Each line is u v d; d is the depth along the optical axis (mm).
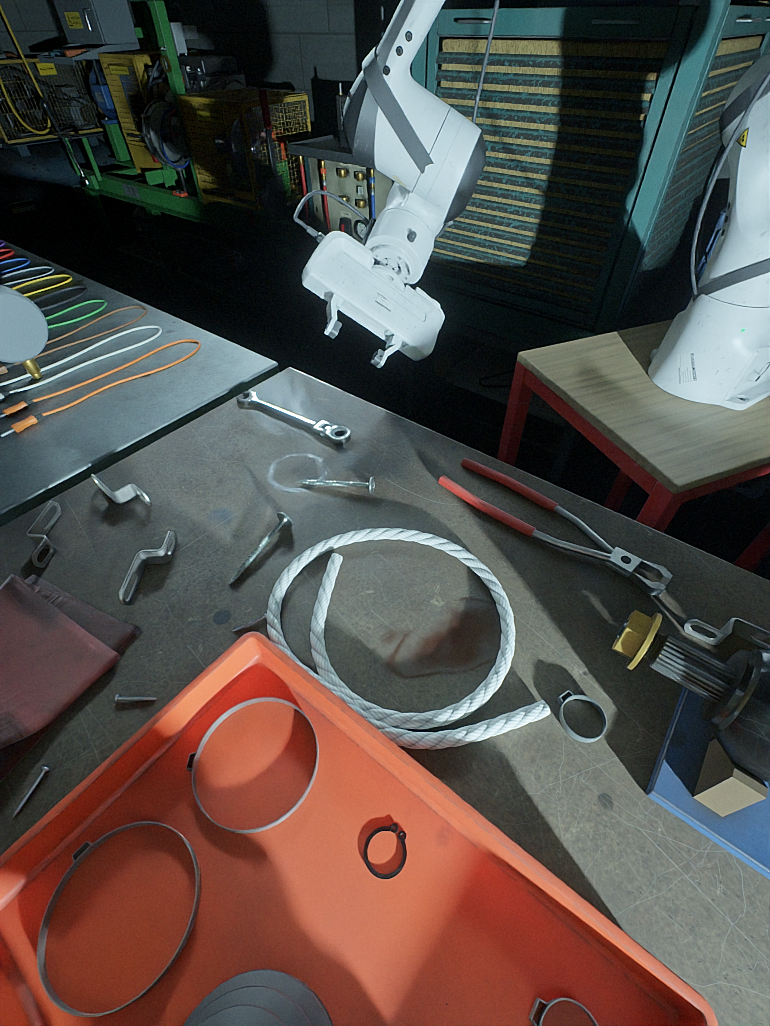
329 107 2361
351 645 399
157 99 2431
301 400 656
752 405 718
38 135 3064
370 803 315
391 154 564
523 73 1156
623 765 334
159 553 449
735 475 639
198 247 3171
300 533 486
